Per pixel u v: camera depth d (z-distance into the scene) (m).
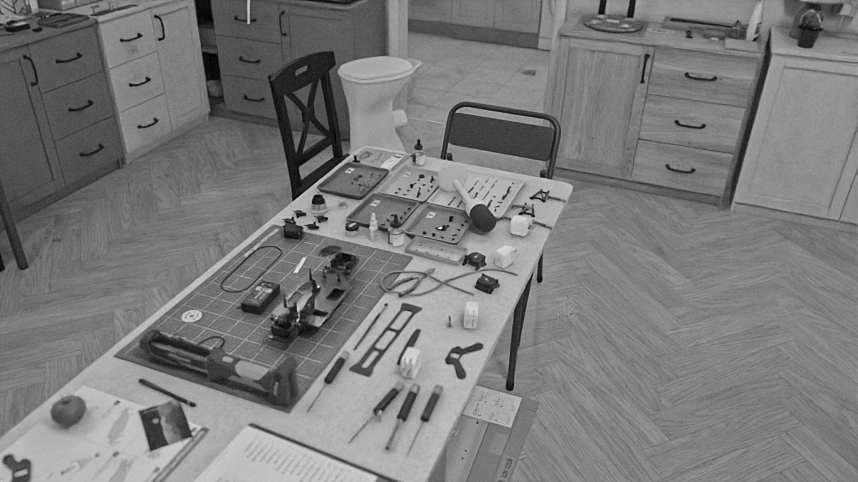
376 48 4.239
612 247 3.295
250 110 4.432
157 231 3.322
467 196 2.019
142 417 1.299
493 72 5.553
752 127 3.394
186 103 4.265
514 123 2.582
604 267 3.144
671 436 2.282
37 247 3.175
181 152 4.102
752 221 3.546
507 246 1.769
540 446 2.232
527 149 2.573
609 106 3.617
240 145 4.209
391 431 1.289
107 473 1.189
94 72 3.561
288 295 1.583
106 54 3.607
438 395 1.352
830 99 3.195
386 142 4.025
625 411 2.375
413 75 4.839
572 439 2.261
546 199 2.098
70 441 1.247
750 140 3.402
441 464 1.903
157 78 3.982
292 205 2.028
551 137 2.542
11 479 1.168
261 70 4.257
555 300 2.918
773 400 2.438
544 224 1.949
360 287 1.676
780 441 2.275
